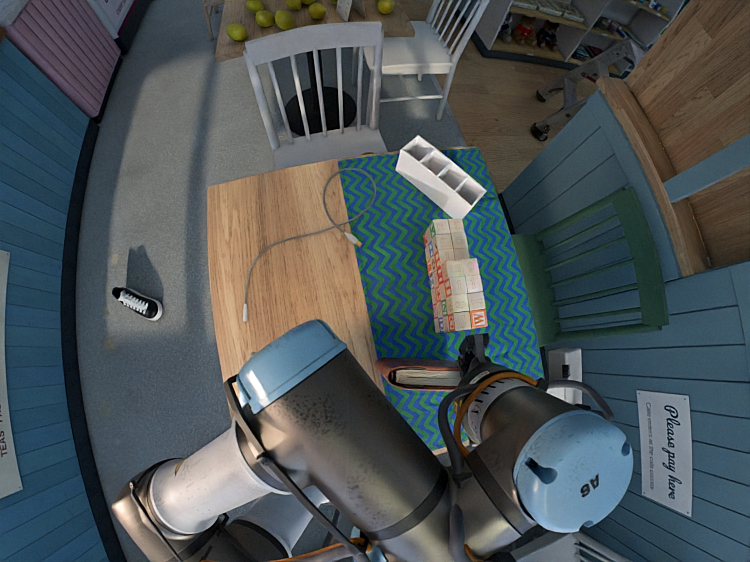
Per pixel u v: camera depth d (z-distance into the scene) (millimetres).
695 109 441
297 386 125
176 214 1360
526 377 227
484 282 635
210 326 1269
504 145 1605
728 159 359
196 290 1295
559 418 121
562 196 972
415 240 641
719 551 340
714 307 452
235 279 594
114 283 1255
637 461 687
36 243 956
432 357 594
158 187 1382
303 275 607
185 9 1747
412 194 662
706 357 474
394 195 658
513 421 151
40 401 835
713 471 416
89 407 1102
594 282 891
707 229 507
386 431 131
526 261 965
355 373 143
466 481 131
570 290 1031
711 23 306
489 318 620
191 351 1236
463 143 1574
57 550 616
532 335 618
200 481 141
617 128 633
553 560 742
